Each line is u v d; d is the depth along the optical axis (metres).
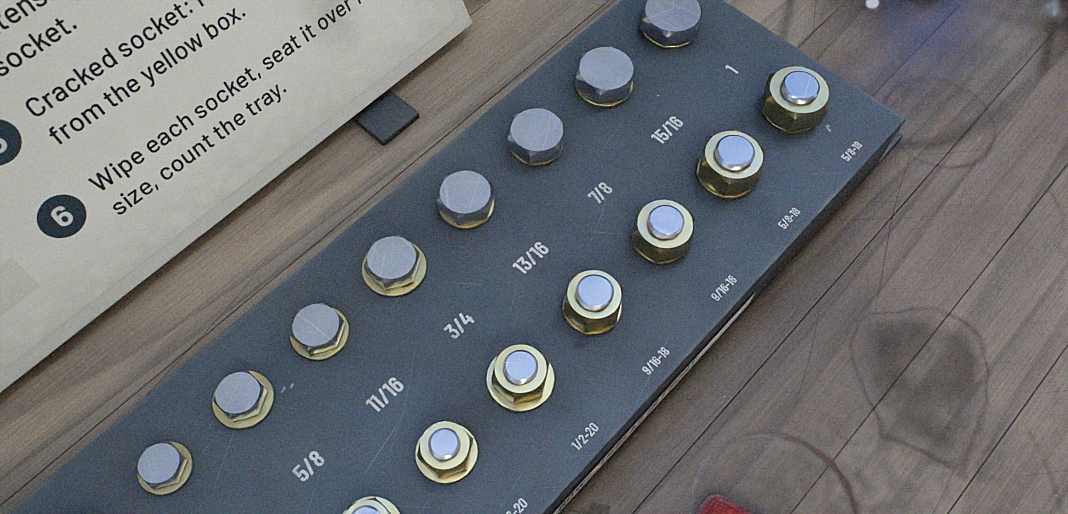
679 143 0.402
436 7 0.455
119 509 0.325
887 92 0.469
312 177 0.440
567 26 0.486
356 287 0.367
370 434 0.339
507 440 0.339
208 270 0.416
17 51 0.342
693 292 0.368
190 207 0.405
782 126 0.402
